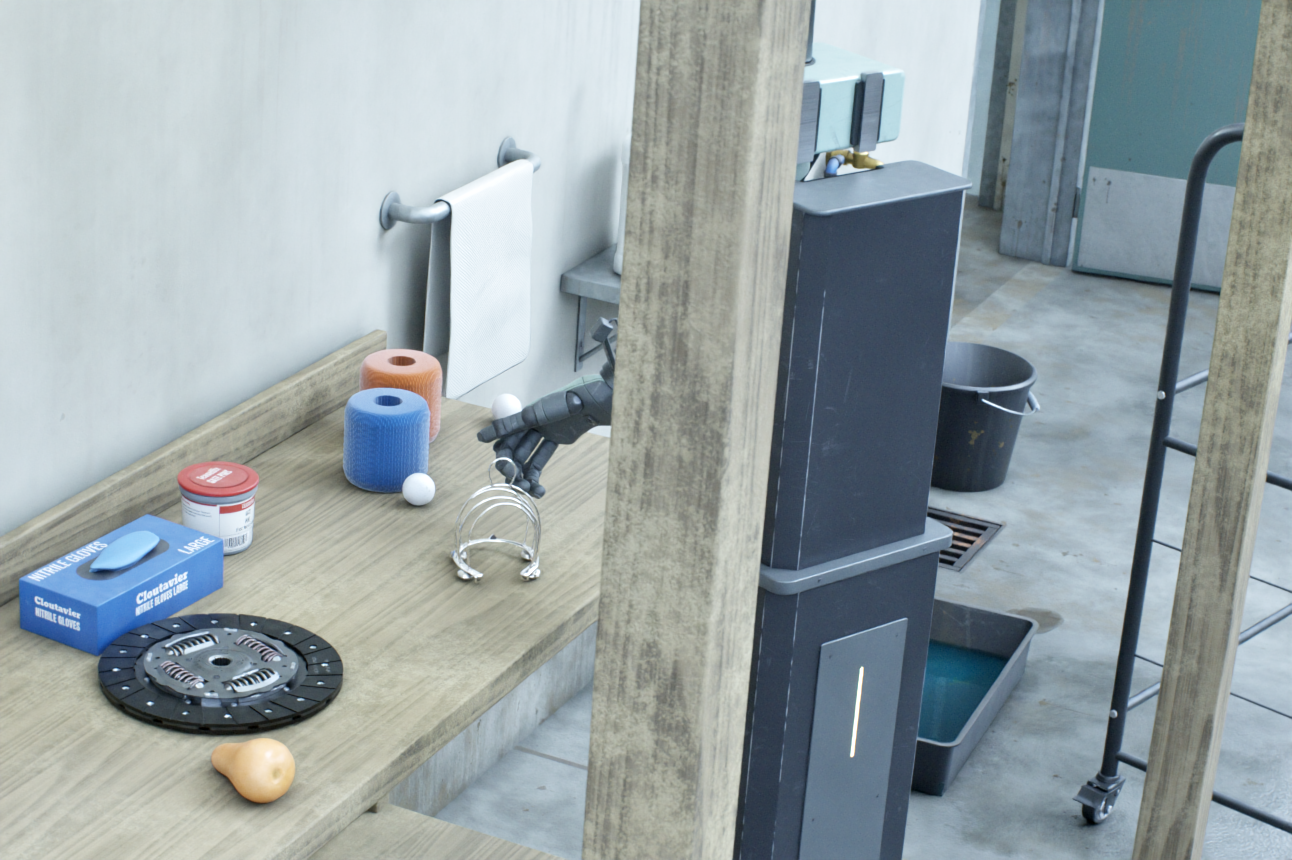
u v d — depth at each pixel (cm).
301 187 379.3
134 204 343.0
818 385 284.9
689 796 203.5
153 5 336.9
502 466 352.3
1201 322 728.8
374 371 379.2
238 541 346.6
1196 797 409.3
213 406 370.9
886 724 307.8
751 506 200.5
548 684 496.2
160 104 343.3
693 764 202.5
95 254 337.6
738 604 202.6
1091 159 746.6
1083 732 507.7
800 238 279.2
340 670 316.6
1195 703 404.6
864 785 309.0
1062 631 547.3
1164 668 405.1
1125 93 737.9
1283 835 476.1
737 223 187.1
